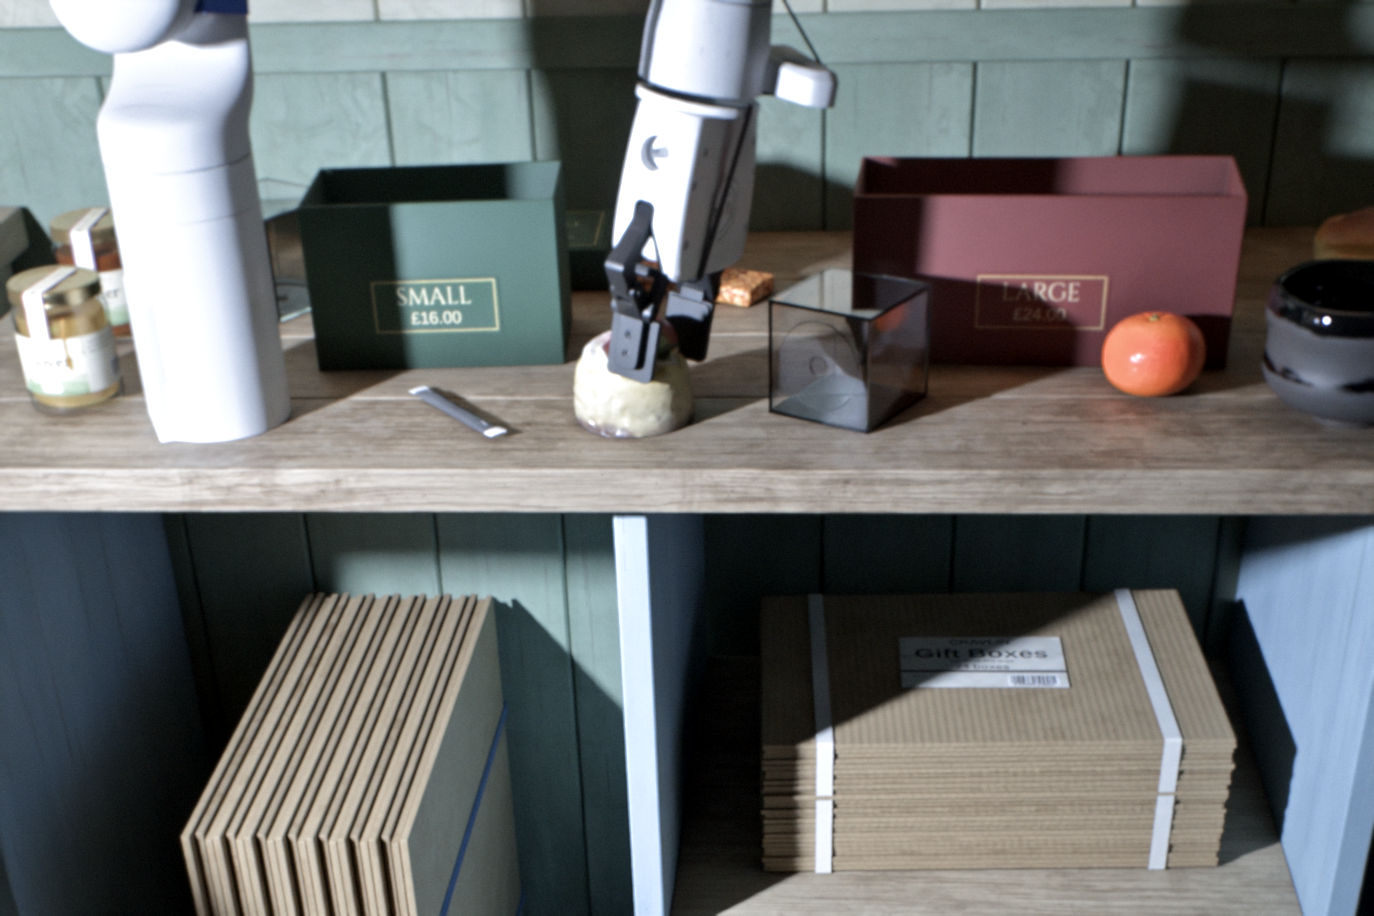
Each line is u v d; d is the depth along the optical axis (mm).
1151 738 1489
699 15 1150
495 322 1384
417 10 1570
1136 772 1505
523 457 1268
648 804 1426
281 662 1743
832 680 1579
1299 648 1532
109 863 1718
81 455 1296
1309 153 1576
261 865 1532
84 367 1336
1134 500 1230
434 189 1427
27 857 1546
